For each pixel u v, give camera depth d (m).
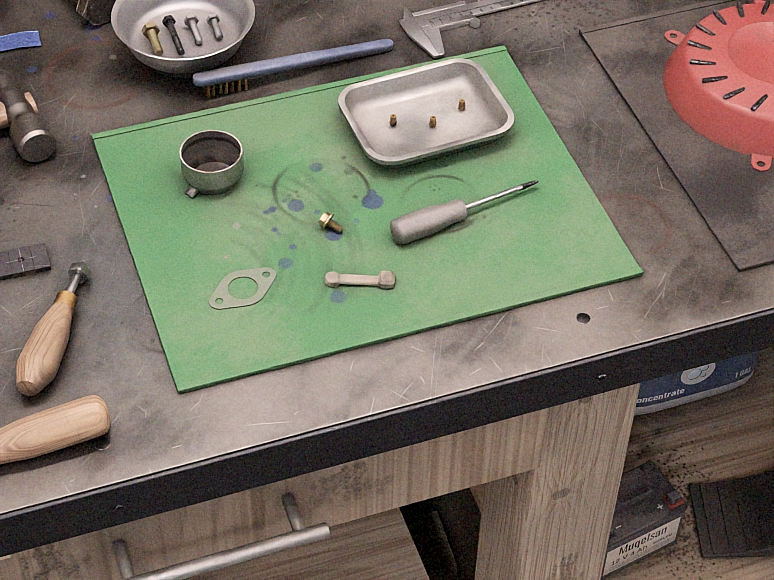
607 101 1.377
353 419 1.149
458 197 1.294
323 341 1.192
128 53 1.409
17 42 1.413
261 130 1.342
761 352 2.051
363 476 1.247
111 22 1.371
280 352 1.185
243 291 1.224
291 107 1.361
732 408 1.991
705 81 1.338
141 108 1.362
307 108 1.361
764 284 1.240
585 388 1.211
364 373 1.177
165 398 1.159
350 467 1.232
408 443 1.185
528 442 1.289
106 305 1.216
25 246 1.249
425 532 2.114
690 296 1.231
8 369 1.174
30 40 1.416
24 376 1.139
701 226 1.280
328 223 1.262
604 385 1.216
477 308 1.214
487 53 1.410
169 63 1.352
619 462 1.398
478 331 1.205
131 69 1.395
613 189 1.306
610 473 1.406
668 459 1.938
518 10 1.456
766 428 1.971
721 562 1.844
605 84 1.391
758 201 1.295
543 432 1.286
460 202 1.265
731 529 1.864
